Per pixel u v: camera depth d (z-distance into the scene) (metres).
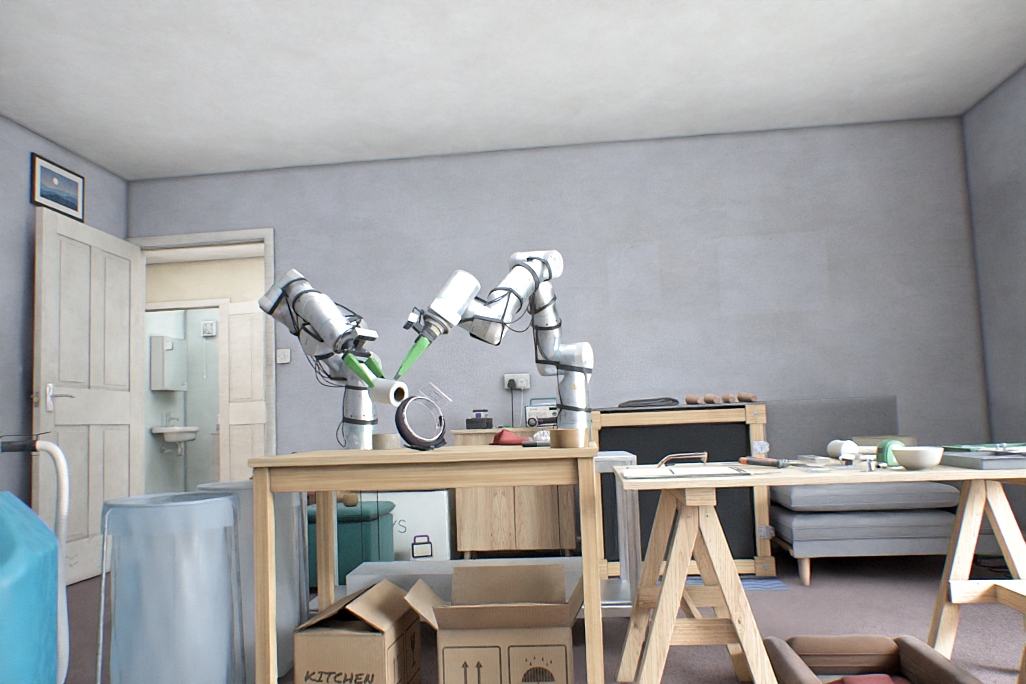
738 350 4.124
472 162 4.392
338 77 3.378
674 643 1.759
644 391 4.166
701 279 4.179
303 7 2.803
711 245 4.188
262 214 4.521
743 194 4.190
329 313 2.209
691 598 2.105
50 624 1.672
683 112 3.911
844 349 4.057
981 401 3.951
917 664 1.885
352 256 4.432
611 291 4.233
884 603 2.856
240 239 4.514
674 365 4.158
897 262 4.061
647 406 3.552
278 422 4.402
